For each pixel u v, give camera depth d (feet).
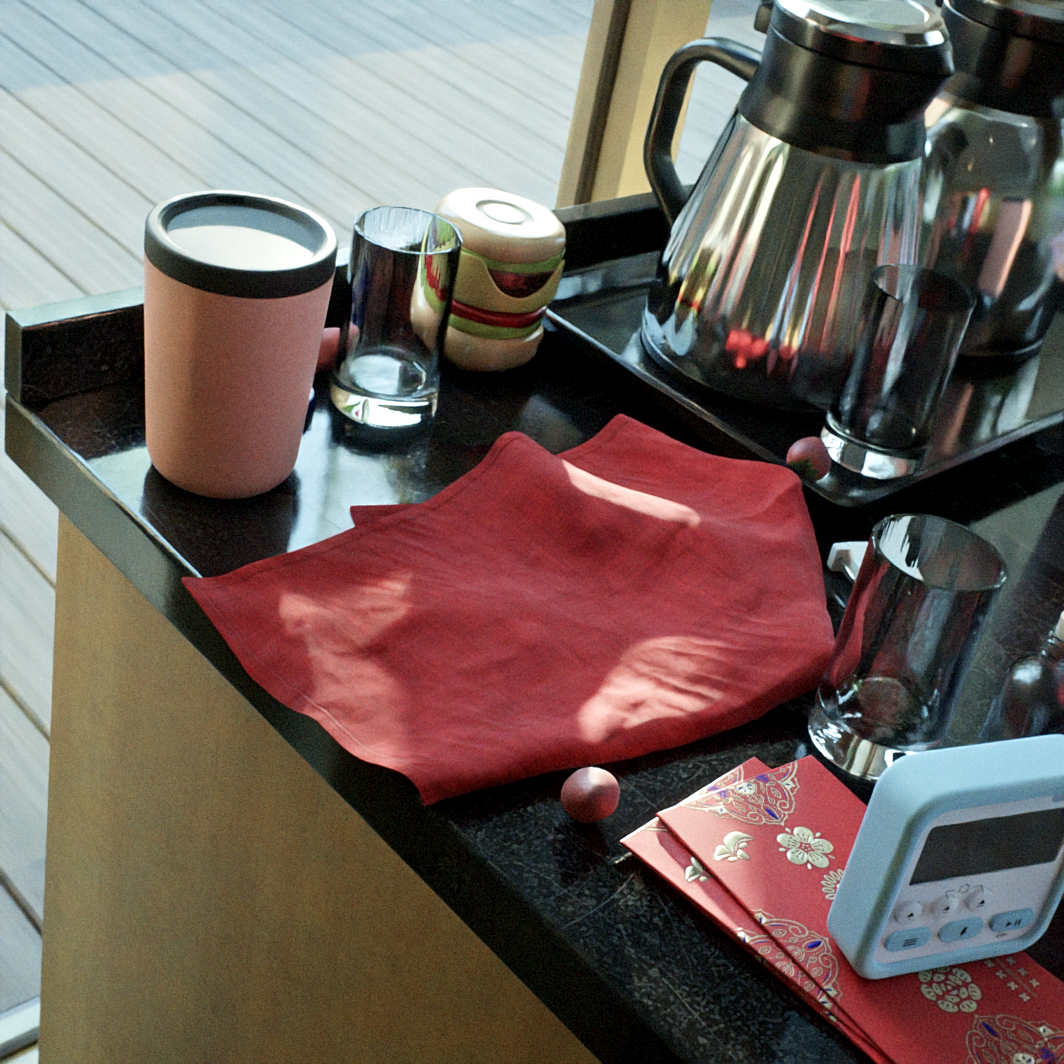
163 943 3.272
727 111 14.048
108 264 9.889
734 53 3.324
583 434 3.219
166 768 3.083
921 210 3.300
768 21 3.240
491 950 2.286
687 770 2.467
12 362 2.938
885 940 2.116
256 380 2.678
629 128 4.763
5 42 12.489
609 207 3.762
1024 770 2.059
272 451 2.784
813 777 2.457
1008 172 3.474
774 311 3.225
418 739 2.386
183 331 2.633
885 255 3.227
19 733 6.563
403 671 2.525
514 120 13.012
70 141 11.291
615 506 2.866
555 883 2.233
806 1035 2.094
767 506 2.977
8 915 5.818
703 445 3.215
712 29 15.895
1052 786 2.055
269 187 11.188
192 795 3.032
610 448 3.166
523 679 2.536
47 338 2.922
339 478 2.945
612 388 3.364
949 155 3.492
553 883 2.232
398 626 2.590
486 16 15.016
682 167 12.800
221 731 2.895
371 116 12.553
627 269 3.680
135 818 3.231
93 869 3.436
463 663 2.539
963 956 2.186
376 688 2.490
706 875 2.261
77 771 3.378
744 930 2.191
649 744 2.458
